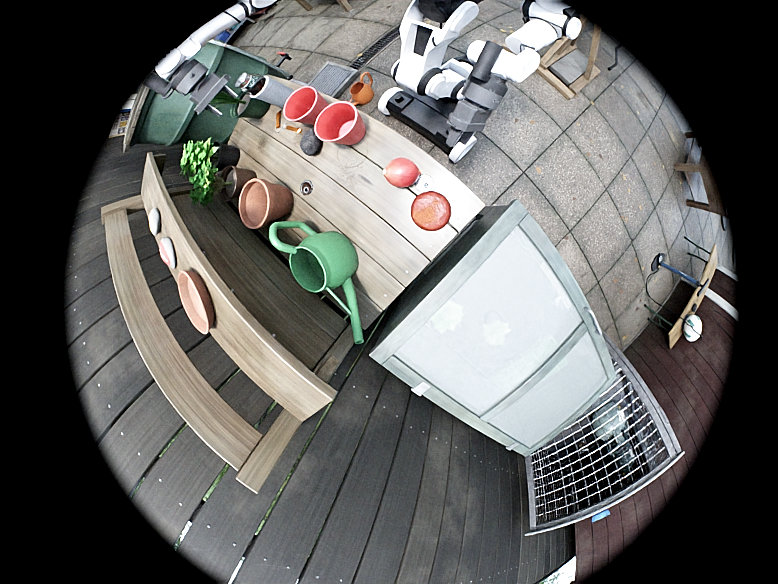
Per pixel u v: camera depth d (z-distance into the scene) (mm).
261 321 433
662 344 746
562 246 1085
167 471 102
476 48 172
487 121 879
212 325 284
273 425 289
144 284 210
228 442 213
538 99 693
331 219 526
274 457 246
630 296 1021
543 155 878
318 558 162
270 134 436
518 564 240
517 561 257
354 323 470
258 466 213
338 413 512
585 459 870
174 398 178
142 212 288
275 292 521
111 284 147
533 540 376
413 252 519
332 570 145
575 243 1047
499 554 296
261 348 258
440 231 483
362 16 494
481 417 583
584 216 952
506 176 1010
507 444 623
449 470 575
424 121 827
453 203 448
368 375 686
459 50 633
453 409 577
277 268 582
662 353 712
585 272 1097
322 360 474
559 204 982
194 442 199
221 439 206
